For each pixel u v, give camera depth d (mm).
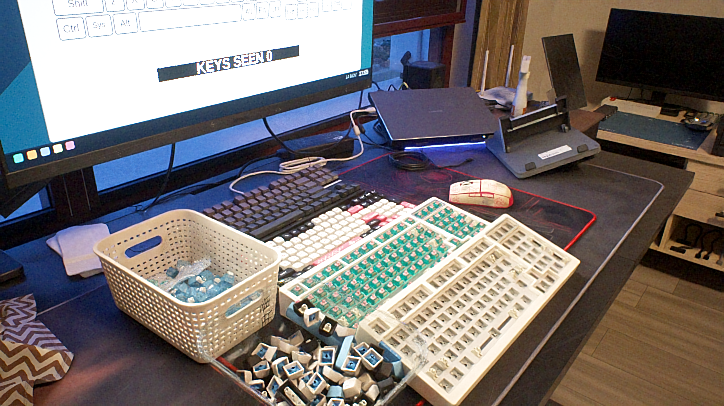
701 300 2084
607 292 823
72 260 845
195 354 645
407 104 1446
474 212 1039
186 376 638
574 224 1006
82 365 650
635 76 2425
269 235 894
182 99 807
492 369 663
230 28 836
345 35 1047
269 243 853
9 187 655
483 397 622
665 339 1870
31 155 665
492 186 1055
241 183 1148
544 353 696
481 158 1312
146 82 754
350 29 1053
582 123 1741
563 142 1255
